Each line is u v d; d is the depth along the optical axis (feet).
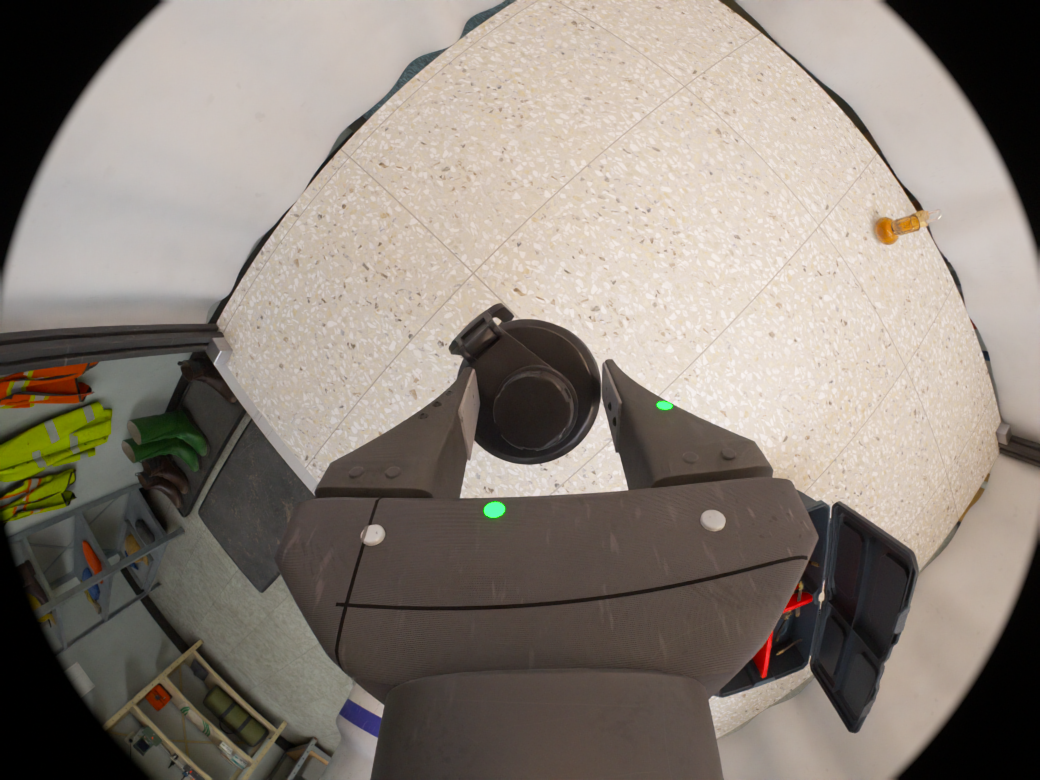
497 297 1.880
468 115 1.751
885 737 1.088
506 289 1.871
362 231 1.897
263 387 2.092
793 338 1.747
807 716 1.807
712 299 1.772
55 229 0.687
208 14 0.624
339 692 5.804
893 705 1.241
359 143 1.825
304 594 0.220
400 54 1.608
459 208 1.833
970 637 1.051
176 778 3.334
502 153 1.769
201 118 0.999
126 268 1.195
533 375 0.496
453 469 0.404
